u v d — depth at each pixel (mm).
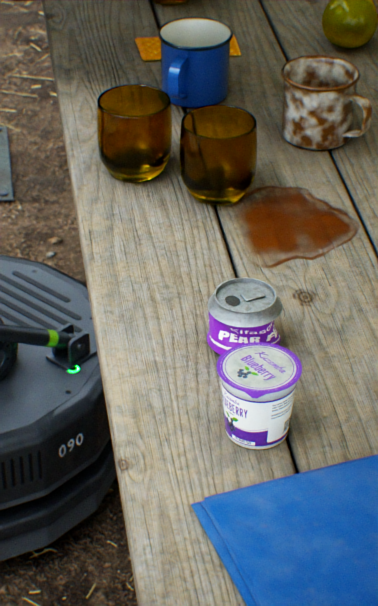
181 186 1556
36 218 2911
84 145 1630
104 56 1818
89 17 1915
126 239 1470
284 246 1458
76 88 1746
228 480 1173
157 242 1465
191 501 1153
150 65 1797
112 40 1857
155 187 1554
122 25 1894
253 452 1202
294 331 1341
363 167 1590
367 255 1446
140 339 1330
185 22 1719
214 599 1067
